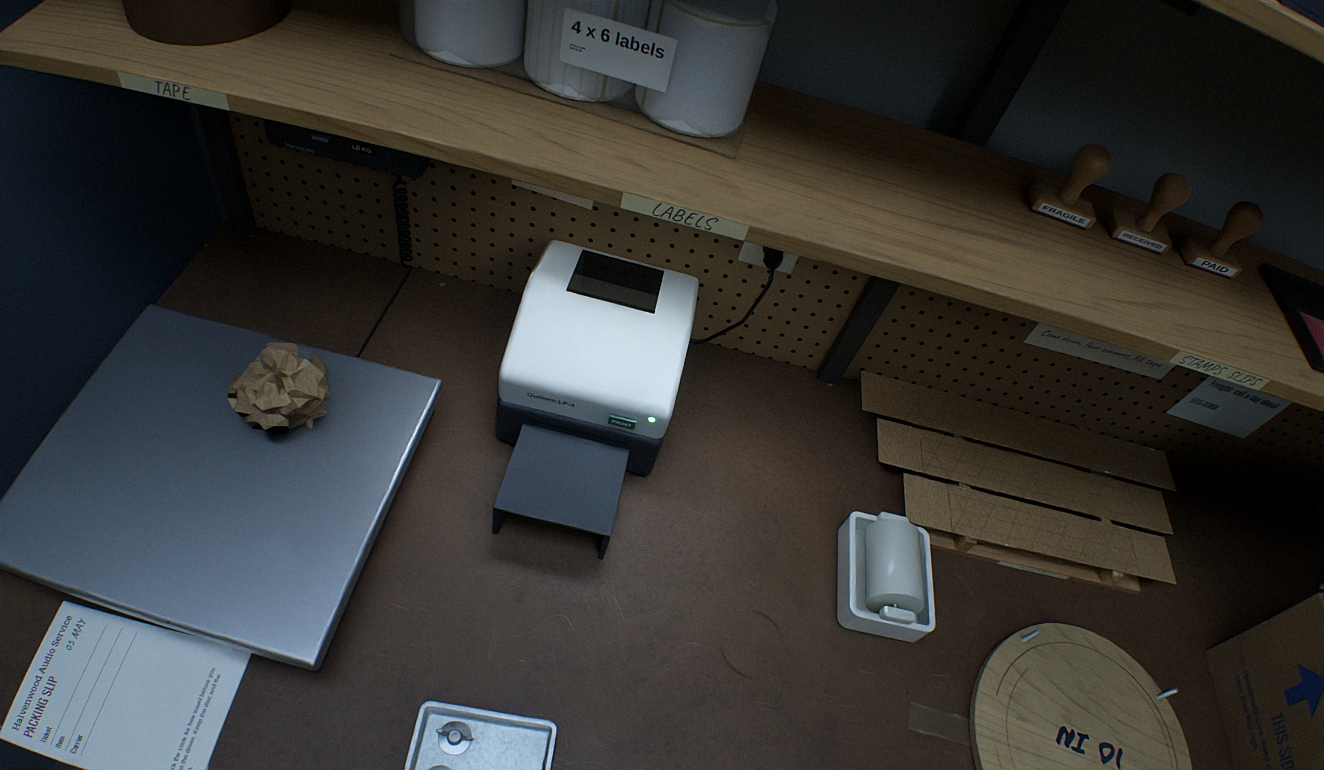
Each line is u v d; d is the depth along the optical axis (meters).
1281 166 0.715
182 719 0.598
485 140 0.547
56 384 0.856
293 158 0.877
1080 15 0.648
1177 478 1.044
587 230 0.896
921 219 0.601
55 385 0.855
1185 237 0.659
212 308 0.880
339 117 0.531
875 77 0.734
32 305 0.781
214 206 1.060
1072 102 0.714
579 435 0.802
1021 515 0.894
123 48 0.538
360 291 0.946
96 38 0.541
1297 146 0.693
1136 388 0.949
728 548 0.823
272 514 0.665
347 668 0.661
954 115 0.750
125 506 0.636
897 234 0.580
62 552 0.595
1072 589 0.882
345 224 0.950
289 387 0.689
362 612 0.697
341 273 0.959
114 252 0.889
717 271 0.913
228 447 0.696
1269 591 0.943
